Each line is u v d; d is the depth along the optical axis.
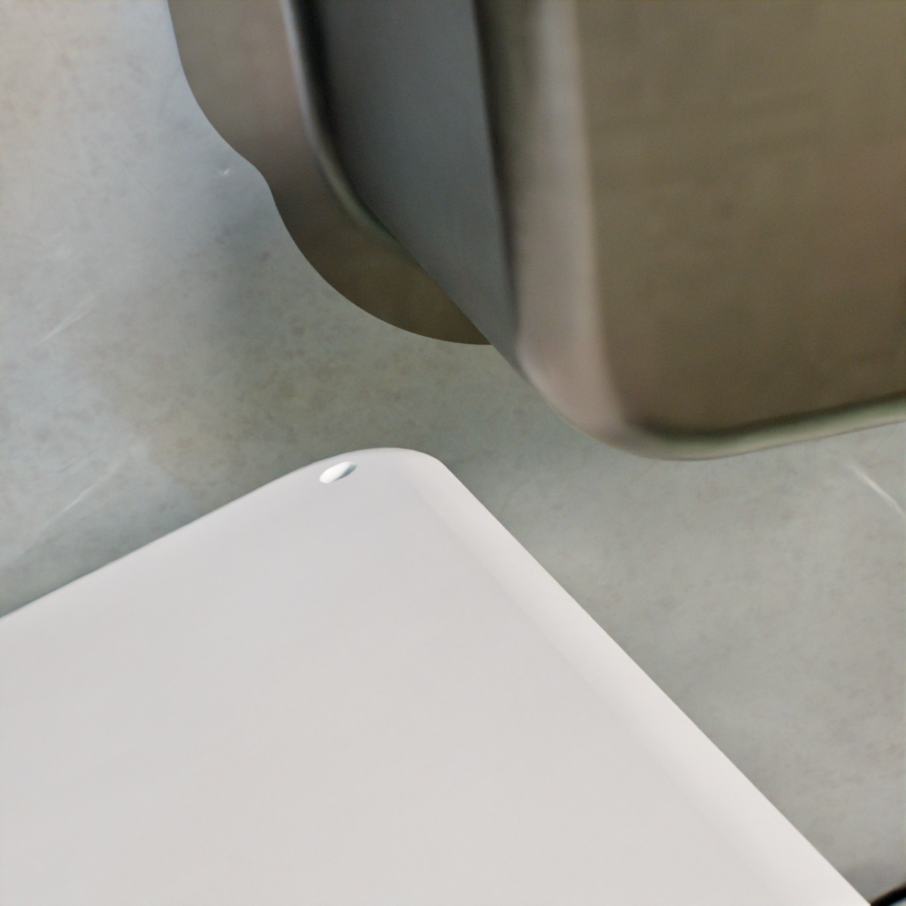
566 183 0.177
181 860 0.156
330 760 0.161
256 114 0.242
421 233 0.215
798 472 0.291
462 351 0.269
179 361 0.262
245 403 0.268
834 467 0.292
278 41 0.237
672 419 0.194
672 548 0.296
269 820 0.156
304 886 0.146
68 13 0.233
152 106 0.241
